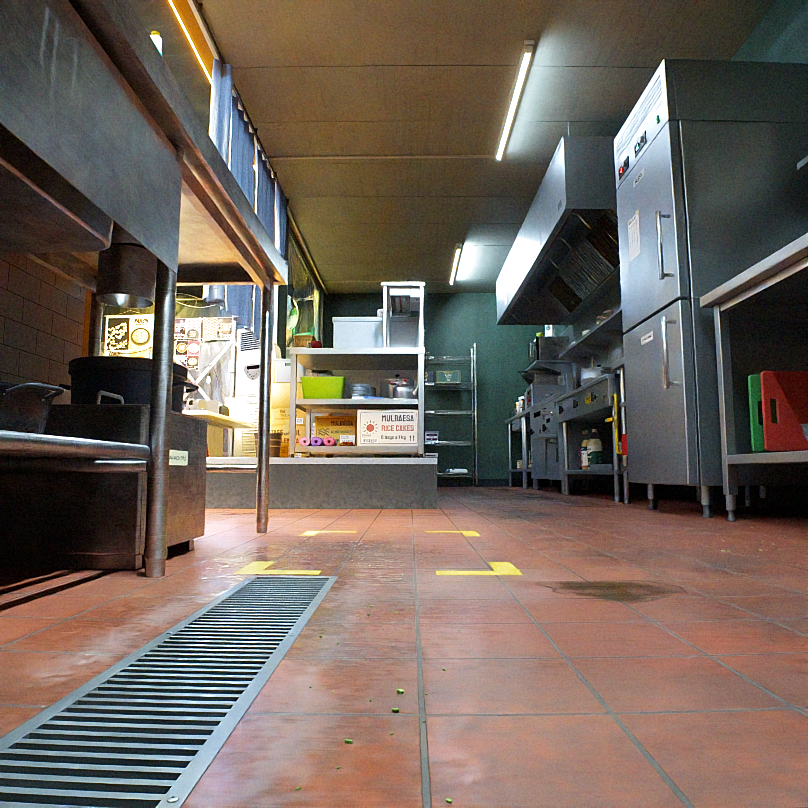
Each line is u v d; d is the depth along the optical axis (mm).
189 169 1258
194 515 1460
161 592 968
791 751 404
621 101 3913
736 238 2550
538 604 890
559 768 391
